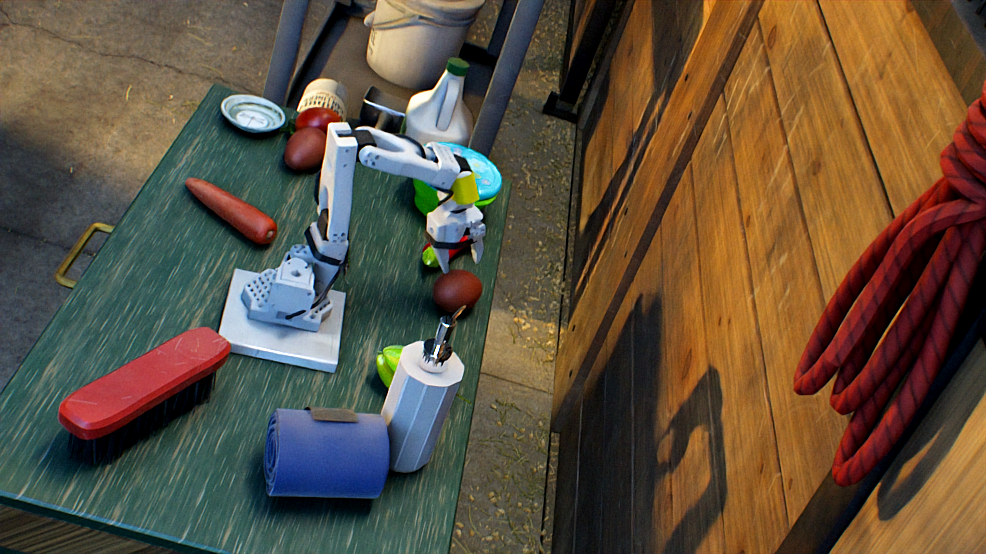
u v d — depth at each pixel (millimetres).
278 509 1248
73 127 2594
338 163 1371
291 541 1221
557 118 3446
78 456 1212
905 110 1153
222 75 2986
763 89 1679
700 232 1770
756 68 1752
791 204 1401
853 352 738
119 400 1199
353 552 1237
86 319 1370
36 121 2565
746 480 1260
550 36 3904
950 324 699
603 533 1771
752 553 1180
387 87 2834
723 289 1562
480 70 3082
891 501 757
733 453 1326
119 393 1206
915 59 1169
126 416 1194
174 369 1259
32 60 2745
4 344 2032
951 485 692
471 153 1826
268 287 1475
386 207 1769
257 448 1305
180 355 1279
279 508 1249
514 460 2243
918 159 1088
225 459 1277
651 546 1519
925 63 1142
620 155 2674
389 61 2833
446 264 1563
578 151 3327
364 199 1765
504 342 2520
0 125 2510
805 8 1599
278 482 1215
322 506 1272
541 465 2253
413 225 1756
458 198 1473
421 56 2813
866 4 1362
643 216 2109
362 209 1743
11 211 2307
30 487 1163
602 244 2540
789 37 1630
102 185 2469
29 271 2193
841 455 776
